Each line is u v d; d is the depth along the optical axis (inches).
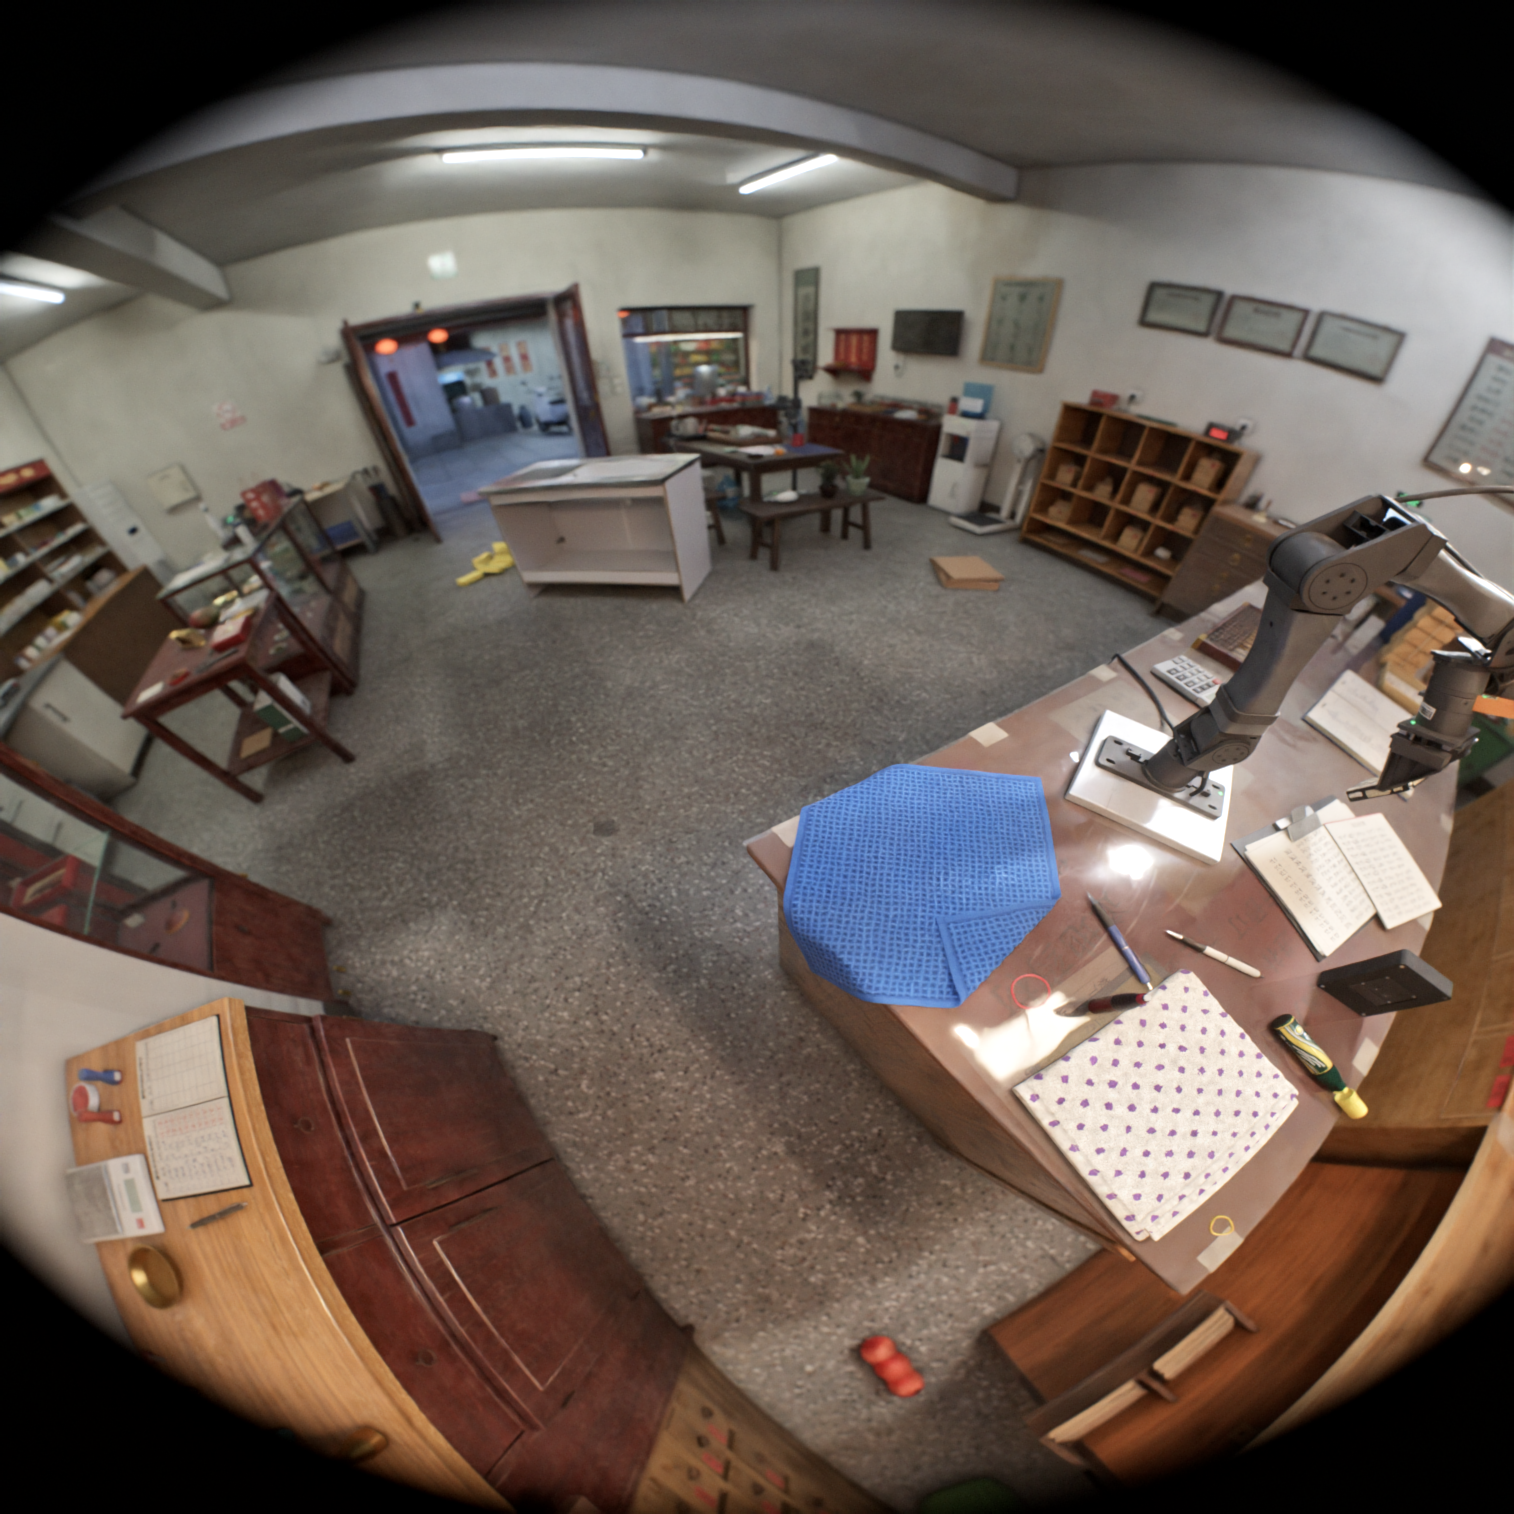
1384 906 16.35
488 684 85.56
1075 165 47.06
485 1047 38.60
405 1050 27.96
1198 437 74.31
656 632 95.93
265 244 48.82
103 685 67.32
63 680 51.94
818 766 71.26
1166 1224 8.86
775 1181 34.25
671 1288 25.52
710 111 33.19
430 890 56.16
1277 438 68.14
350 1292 8.59
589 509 104.23
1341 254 29.58
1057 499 121.92
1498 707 9.97
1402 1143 13.93
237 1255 7.26
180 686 44.75
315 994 40.07
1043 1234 28.10
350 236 63.38
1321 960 15.33
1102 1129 11.74
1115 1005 13.98
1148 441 86.38
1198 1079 12.44
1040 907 18.39
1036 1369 13.48
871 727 76.77
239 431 93.71
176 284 36.41
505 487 80.11
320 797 66.40
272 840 60.01
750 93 30.82
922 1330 21.60
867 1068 42.61
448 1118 25.86
